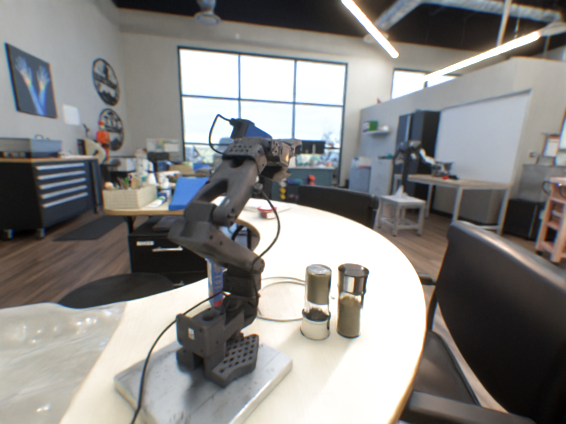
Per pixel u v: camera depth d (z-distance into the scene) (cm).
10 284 204.0
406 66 784.7
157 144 700.6
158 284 105.5
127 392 31.4
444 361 76.6
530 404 44.2
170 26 650.4
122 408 31.1
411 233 372.0
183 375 33.9
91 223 370.5
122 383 32.4
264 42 698.0
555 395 41.4
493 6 545.2
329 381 35.7
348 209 146.6
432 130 470.9
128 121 677.2
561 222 257.0
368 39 667.5
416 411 42.1
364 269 43.6
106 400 32.0
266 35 695.3
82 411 30.6
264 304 53.3
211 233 27.9
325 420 30.4
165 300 53.7
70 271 228.3
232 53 690.4
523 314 49.4
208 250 29.1
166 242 135.6
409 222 381.1
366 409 31.9
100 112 534.6
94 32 515.8
